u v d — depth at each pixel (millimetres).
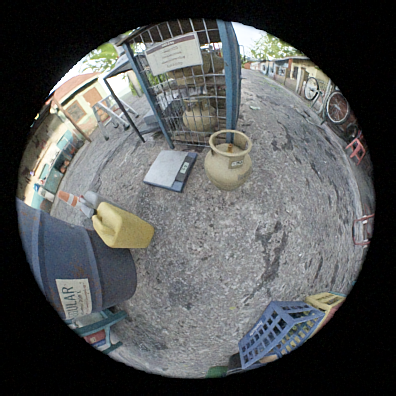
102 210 386
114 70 219
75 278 150
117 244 350
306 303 194
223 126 764
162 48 122
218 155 473
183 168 671
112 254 431
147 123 900
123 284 390
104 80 260
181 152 750
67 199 460
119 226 353
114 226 344
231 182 479
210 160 493
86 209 424
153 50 125
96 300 188
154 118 845
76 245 243
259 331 199
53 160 1350
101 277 278
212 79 386
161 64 213
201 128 644
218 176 482
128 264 500
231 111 409
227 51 121
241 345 171
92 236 386
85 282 186
